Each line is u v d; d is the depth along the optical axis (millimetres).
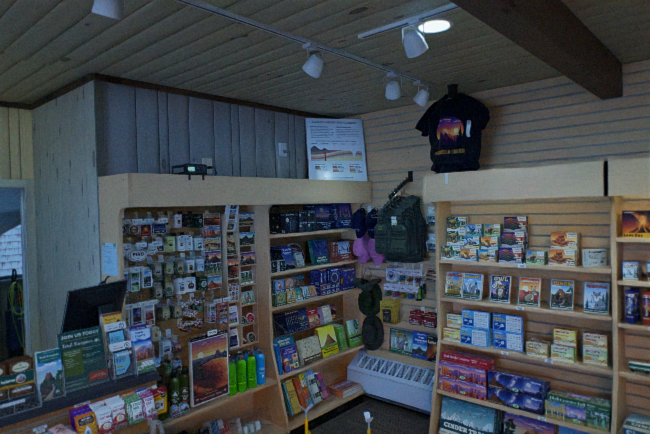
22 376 2137
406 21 2302
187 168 3055
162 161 3395
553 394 3063
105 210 2994
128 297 3157
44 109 3660
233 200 3341
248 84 3443
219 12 2125
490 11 1702
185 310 3370
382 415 4153
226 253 3636
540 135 3538
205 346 3282
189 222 3390
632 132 3145
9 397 2094
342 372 4801
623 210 2821
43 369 2188
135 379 2440
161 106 3394
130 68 2974
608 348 2951
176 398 3167
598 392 3086
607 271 2849
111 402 2339
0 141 3699
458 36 2574
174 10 2135
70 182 3348
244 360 3535
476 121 3415
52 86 3331
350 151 4557
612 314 2833
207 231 3561
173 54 2734
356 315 4700
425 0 2107
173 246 3306
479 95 3845
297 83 3454
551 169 2884
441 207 3642
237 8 2134
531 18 1840
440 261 3595
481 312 3445
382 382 4294
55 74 3048
